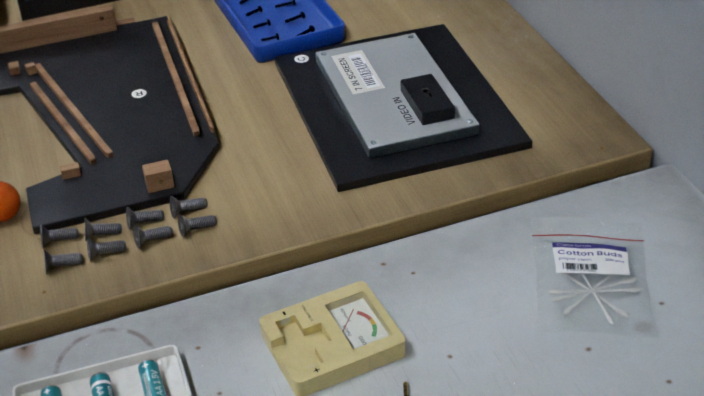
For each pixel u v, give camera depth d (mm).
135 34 1132
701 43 868
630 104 999
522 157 966
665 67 927
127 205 917
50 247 891
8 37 1103
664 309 816
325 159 957
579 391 757
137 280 858
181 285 862
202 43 1131
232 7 1182
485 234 888
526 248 874
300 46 1102
